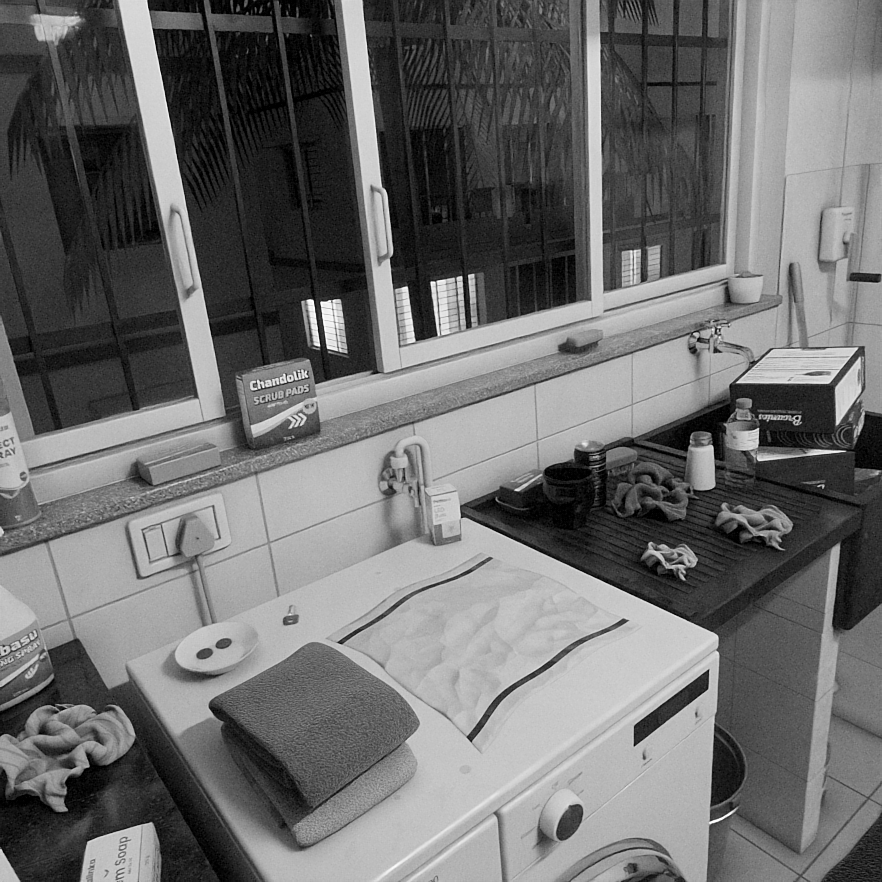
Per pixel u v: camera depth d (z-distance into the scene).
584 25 1.469
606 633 0.973
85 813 0.737
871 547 1.378
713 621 1.072
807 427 1.479
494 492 1.470
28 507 0.967
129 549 1.057
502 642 0.975
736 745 1.549
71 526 0.988
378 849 0.692
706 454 1.405
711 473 1.419
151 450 1.112
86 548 1.020
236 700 0.778
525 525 1.364
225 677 0.956
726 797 1.578
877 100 2.040
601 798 0.858
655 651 0.931
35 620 0.916
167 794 0.751
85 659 0.986
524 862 0.791
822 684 1.457
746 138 1.888
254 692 0.785
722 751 1.589
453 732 0.827
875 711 1.873
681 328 1.720
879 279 1.984
